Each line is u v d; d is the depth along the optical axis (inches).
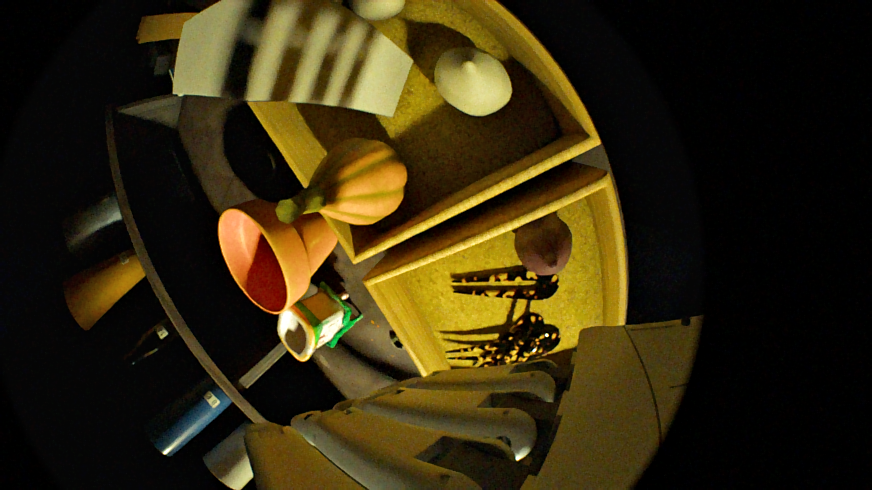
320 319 11.54
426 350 9.77
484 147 5.62
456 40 3.98
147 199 167.69
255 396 90.67
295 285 9.14
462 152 6.12
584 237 4.56
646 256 7.61
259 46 2.03
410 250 8.25
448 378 2.49
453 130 5.87
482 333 8.67
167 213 44.33
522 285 6.73
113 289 10.54
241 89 2.54
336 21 2.46
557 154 3.16
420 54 4.90
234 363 17.90
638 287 9.32
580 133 2.67
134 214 155.30
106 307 10.19
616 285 3.14
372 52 3.74
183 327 11.70
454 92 4.27
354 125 7.67
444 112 5.70
